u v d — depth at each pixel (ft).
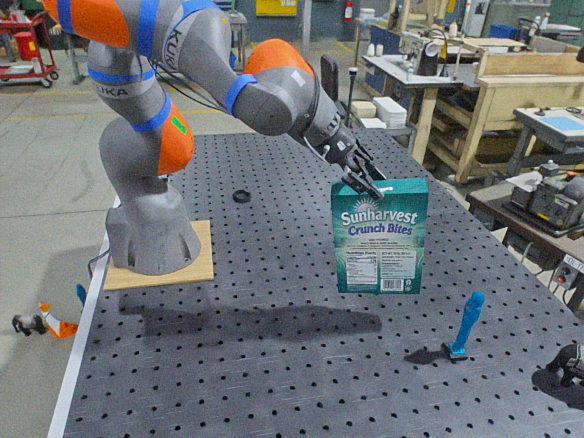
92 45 2.732
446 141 12.813
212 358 3.179
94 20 2.239
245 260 4.207
